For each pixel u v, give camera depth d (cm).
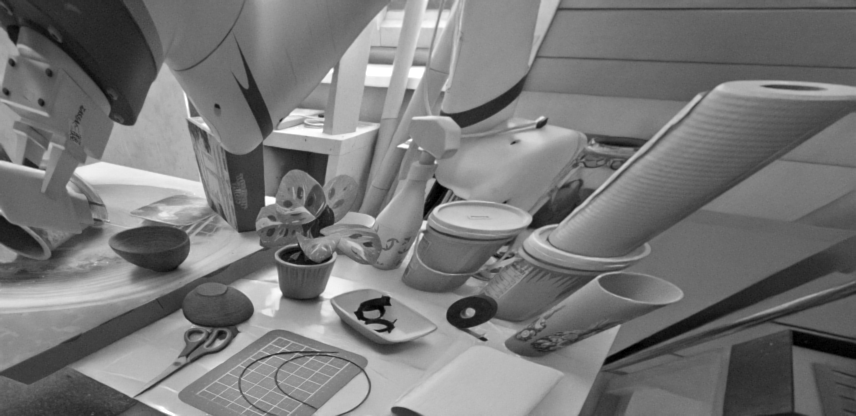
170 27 20.8
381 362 36.1
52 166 23.5
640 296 28.0
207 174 45.7
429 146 31.7
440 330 39.5
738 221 84.6
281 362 35.9
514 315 39.2
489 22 35.1
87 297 37.8
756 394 29.8
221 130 30.1
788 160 75.5
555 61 75.1
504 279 36.1
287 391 33.2
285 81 26.5
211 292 36.5
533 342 33.8
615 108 80.2
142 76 21.8
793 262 84.5
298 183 31.1
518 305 37.3
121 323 36.9
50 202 26.2
